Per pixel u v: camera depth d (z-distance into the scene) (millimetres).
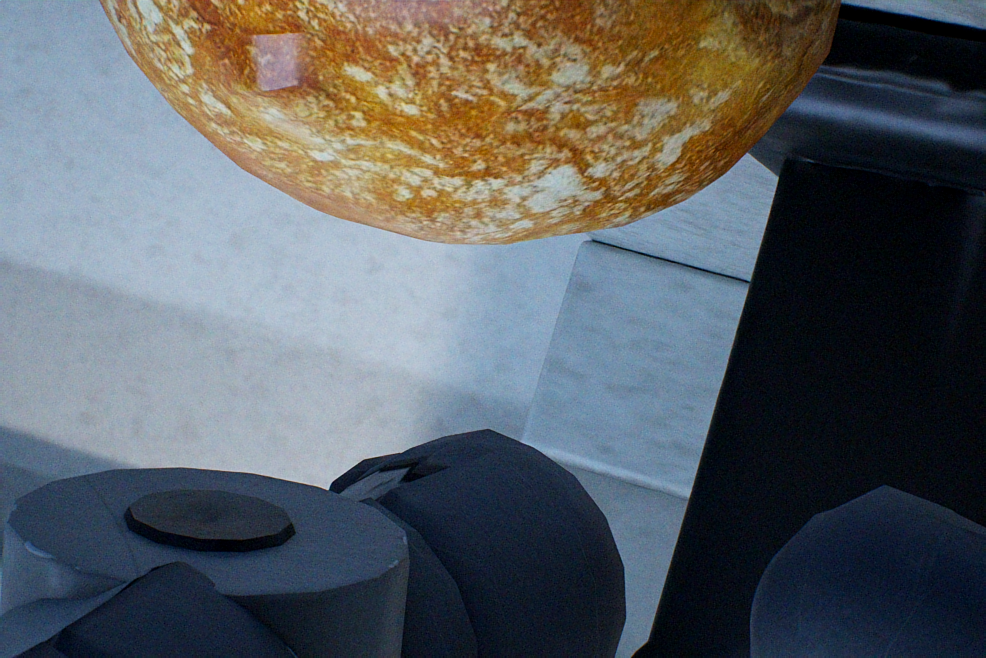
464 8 293
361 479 143
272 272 785
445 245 773
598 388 736
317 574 117
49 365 797
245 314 784
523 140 309
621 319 738
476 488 136
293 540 121
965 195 421
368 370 772
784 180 436
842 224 430
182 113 332
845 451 421
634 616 741
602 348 738
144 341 791
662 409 730
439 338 769
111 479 127
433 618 127
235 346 784
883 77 410
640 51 305
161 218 796
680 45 309
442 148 308
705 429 727
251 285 786
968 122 405
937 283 421
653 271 738
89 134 807
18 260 806
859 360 424
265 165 325
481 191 317
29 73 816
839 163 431
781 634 135
